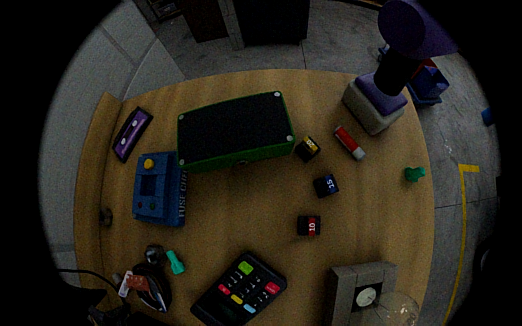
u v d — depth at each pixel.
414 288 0.153
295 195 0.196
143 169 0.184
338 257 0.177
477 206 0.879
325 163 0.200
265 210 0.195
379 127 0.173
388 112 0.148
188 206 0.203
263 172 0.203
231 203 0.199
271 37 1.266
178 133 0.159
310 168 0.200
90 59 0.142
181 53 1.493
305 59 1.308
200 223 0.197
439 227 0.925
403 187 0.185
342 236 0.182
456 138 1.048
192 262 0.188
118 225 0.206
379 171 0.193
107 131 0.228
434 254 0.885
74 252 0.143
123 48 0.215
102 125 0.212
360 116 0.194
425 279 0.153
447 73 1.223
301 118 0.214
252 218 0.194
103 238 0.204
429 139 1.077
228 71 1.338
